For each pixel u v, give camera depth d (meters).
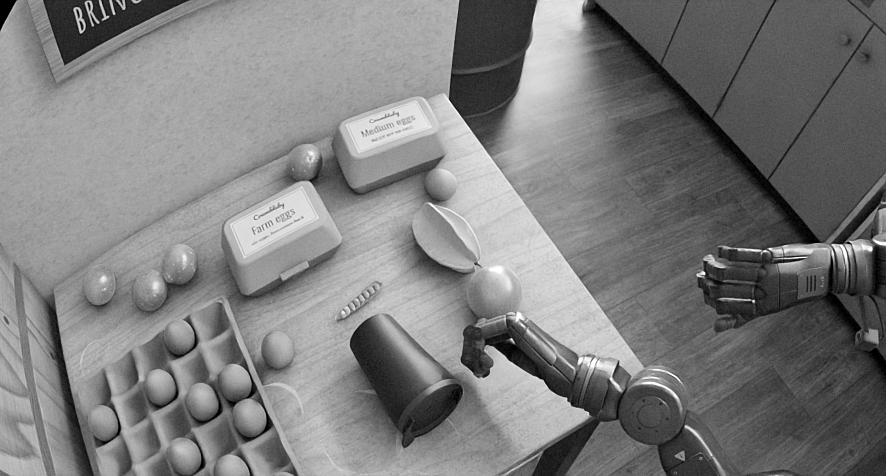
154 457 0.585
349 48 0.764
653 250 1.938
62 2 0.351
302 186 0.734
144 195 0.687
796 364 1.913
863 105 1.644
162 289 0.659
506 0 1.584
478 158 0.919
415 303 0.797
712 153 2.189
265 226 0.696
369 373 0.690
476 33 1.647
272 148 0.819
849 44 1.568
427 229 0.805
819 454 1.808
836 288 0.733
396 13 0.765
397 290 0.797
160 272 0.699
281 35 0.660
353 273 0.788
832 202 1.916
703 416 1.755
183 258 0.671
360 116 0.803
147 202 0.702
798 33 1.679
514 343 0.742
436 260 0.796
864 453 1.853
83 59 0.432
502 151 1.943
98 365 0.620
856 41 1.545
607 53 2.280
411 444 0.723
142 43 0.501
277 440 0.652
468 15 1.575
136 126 0.589
